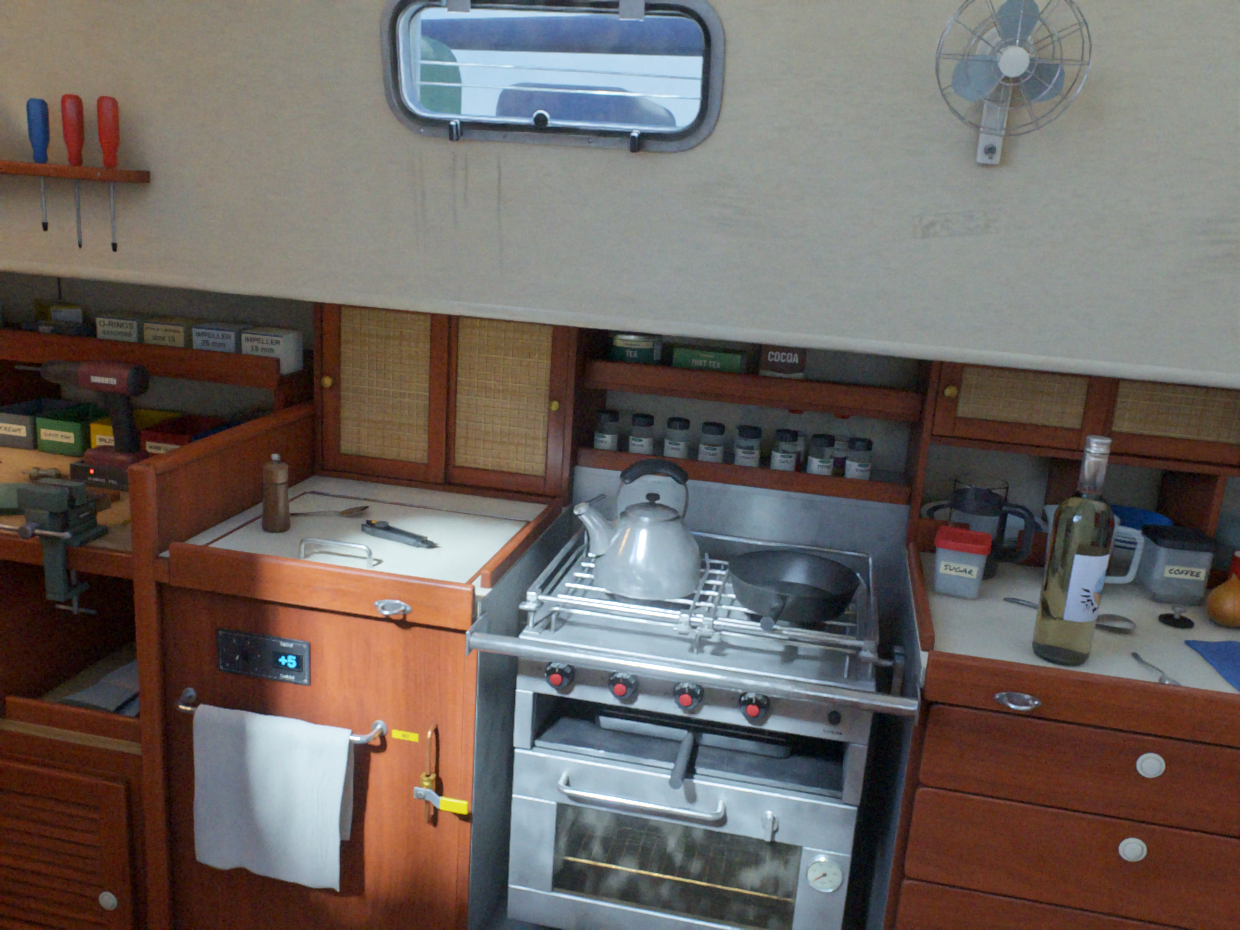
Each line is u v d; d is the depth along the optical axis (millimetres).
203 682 1640
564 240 1535
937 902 1455
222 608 1602
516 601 1700
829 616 1584
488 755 1645
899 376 2073
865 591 1682
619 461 1976
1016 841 1411
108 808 1752
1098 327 1426
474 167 1519
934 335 1478
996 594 1683
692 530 1865
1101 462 1378
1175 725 1331
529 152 1493
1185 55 1275
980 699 1375
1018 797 1396
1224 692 1319
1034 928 1434
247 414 2086
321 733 1559
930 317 1469
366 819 1637
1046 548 1814
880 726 1934
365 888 1667
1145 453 1759
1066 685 1348
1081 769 1370
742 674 1407
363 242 1604
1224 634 1583
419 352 1974
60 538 1661
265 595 1560
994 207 1392
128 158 1630
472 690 1546
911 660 1532
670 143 1441
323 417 2037
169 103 1578
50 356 2059
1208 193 1331
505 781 1764
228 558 1558
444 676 1550
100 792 1748
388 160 1542
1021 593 1695
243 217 1629
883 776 1756
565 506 1977
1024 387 1768
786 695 1393
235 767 1603
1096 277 1401
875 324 1489
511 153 1499
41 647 1845
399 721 1584
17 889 1841
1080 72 1306
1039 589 1718
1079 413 1761
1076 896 1412
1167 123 1309
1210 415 1731
